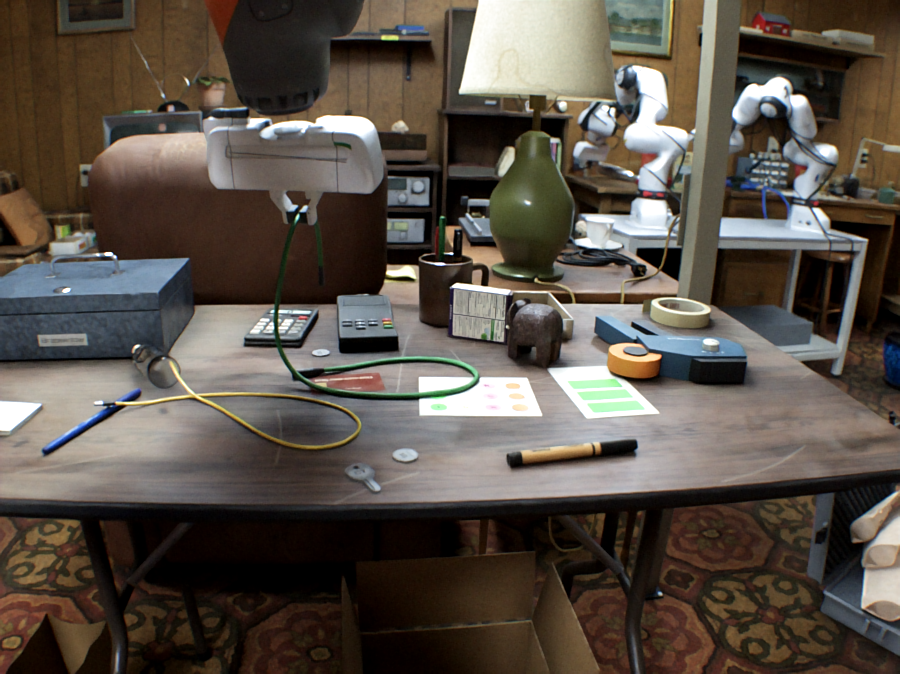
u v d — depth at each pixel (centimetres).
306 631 137.1
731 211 311.8
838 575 146.1
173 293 90.1
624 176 325.0
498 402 75.4
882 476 61.1
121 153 105.3
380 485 58.2
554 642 100.1
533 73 115.1
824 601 141.2
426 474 60.3
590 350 92.8
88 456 59.8
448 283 98.1
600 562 105.6
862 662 126.1
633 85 258.6
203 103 282.9
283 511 54.6
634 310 112.4
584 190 325.3
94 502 52.8
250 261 114.2
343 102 326.1
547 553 166.8
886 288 371.3
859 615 133.6
